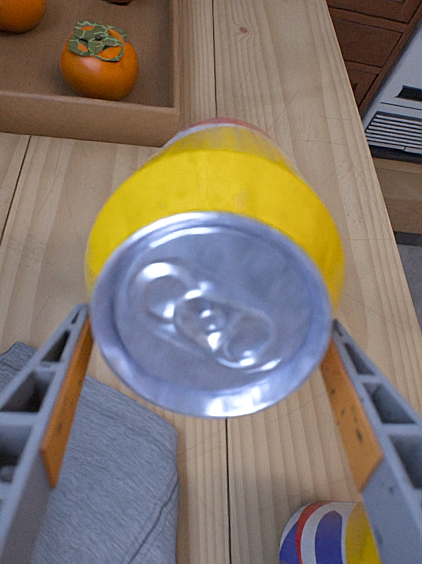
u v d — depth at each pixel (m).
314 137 0.449
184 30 0.500
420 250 1.520
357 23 0.903
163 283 0.083
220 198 0.077
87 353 0.105
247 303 0.085
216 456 0.273
